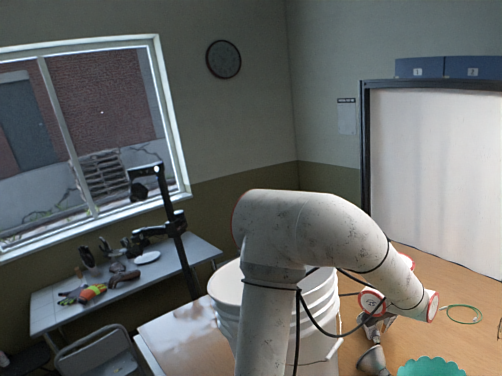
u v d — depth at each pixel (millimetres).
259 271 533
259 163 2787
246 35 2108
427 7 1545
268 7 2082
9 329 1917
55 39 1375
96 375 1719
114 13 1502
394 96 1409
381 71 1970
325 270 890
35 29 1282
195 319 1314
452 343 1206
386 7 1689
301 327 760
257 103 2477
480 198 1410
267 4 2064
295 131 2844
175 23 1760
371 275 592
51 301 1818
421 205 1644
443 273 1597
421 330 1259
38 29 1292
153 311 2742
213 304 752
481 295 1456
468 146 1326
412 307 801
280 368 623
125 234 2279
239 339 590
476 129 1258
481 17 1409
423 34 1653
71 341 2302
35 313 1713
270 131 2693
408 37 1720
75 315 1689
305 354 812
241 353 590
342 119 2411
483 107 1184
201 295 2919
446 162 1427
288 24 2236
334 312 828
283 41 2313
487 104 1166
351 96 2240
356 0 1778
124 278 1915
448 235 1627
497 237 1461
